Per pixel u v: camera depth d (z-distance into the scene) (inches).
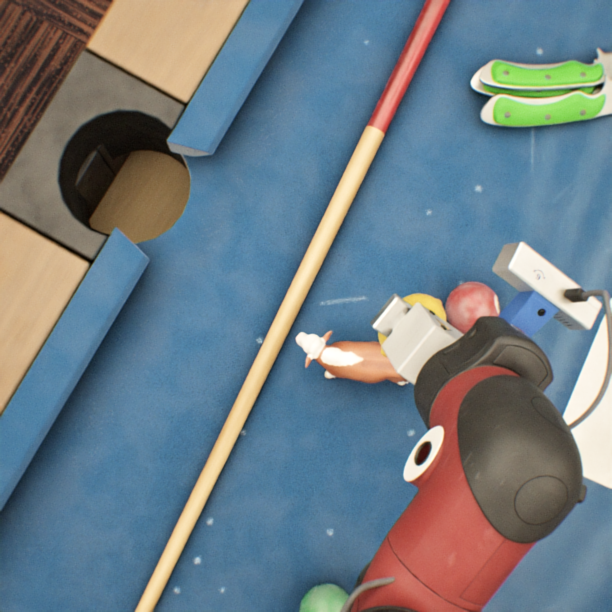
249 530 47.70
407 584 31.07
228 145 49.92
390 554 31.72
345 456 48.11
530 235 49.36
